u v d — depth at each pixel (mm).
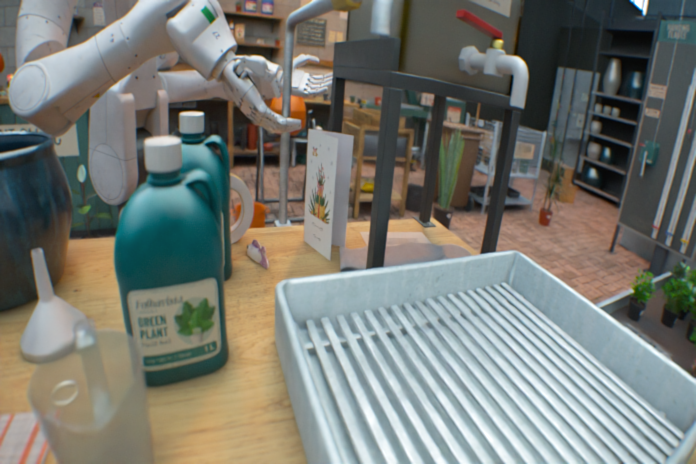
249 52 4887
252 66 577
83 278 518
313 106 5552
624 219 3610
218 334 399
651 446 329
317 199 704
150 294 337
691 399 352
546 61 7446
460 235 3585
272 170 4781
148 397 356
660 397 389
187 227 344
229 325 490
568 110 7305
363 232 846
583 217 4967
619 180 6319
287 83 743
